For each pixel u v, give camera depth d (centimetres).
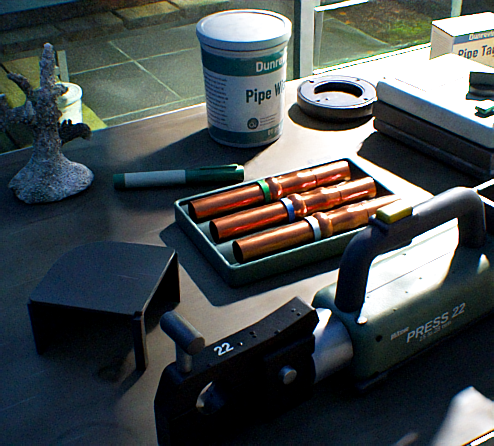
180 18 137.0
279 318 57.4
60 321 69.1
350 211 77.7
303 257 74.8
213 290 72.9
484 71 89.3
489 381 62.9
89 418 60.4
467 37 106.8
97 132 99.0
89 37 130.5
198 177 87.4
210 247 74.7
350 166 88.1
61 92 84.2
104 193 87.1
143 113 289.9
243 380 56.6
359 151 94.1
